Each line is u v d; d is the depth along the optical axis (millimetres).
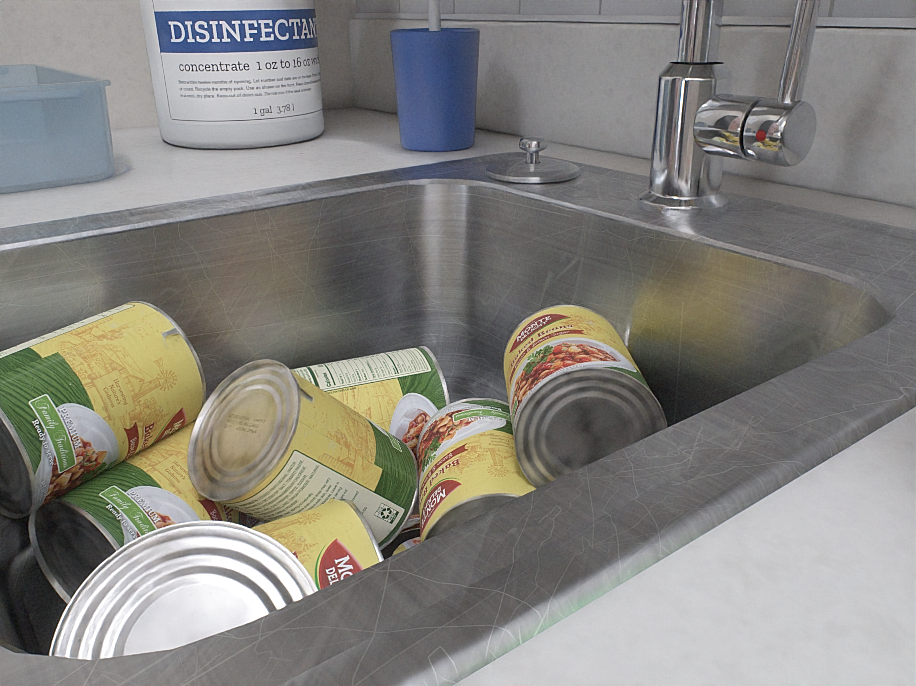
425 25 820
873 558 183
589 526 190
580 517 194
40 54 765
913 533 191
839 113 502
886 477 213
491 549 183
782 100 409
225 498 378
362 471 409
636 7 619
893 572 178
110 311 422
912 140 472
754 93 545
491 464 403
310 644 157
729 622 164
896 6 471
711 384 431
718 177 463
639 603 170
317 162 640
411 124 671
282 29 679
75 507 374
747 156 432
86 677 150
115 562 228
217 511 417
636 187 532
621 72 632
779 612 167
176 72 676
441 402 509
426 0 826
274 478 371
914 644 158
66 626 216
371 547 353
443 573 176
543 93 708
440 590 171
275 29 674
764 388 257
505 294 557
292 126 712
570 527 191
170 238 471
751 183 550
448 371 608
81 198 531
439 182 565
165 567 231
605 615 167
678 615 166
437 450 436
